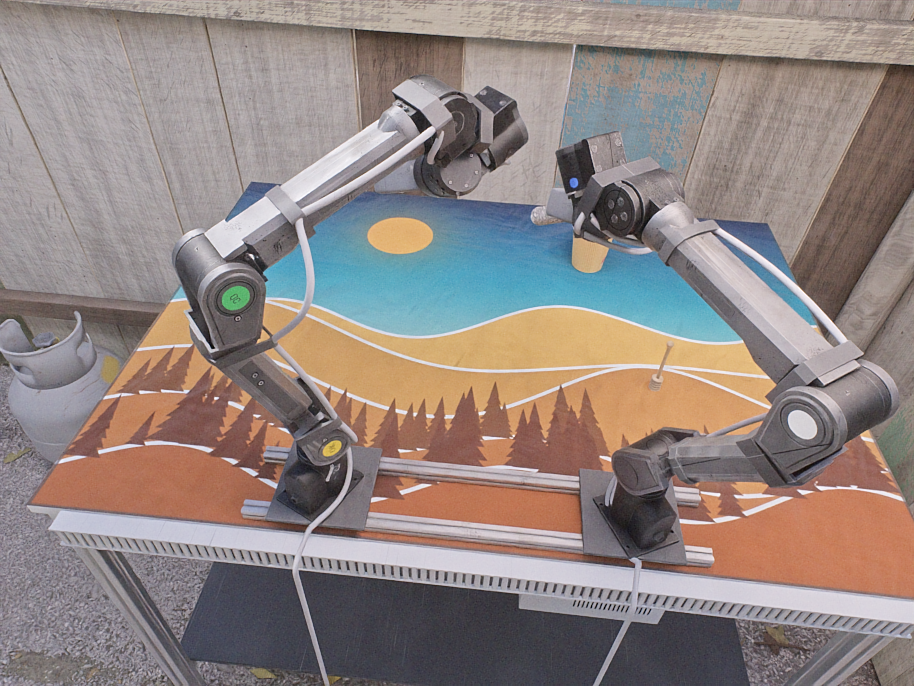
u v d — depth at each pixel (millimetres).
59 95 1576
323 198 590
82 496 913
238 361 635
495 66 1424
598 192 675
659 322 1246
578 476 969
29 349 1868
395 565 856
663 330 1229
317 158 1621
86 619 1666
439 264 1362
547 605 1467
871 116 1423
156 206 1770
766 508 940
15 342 1817
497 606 1494
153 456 968
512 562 865
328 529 888
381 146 615
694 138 1492
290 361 660
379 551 869
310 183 606
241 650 1401
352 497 897
